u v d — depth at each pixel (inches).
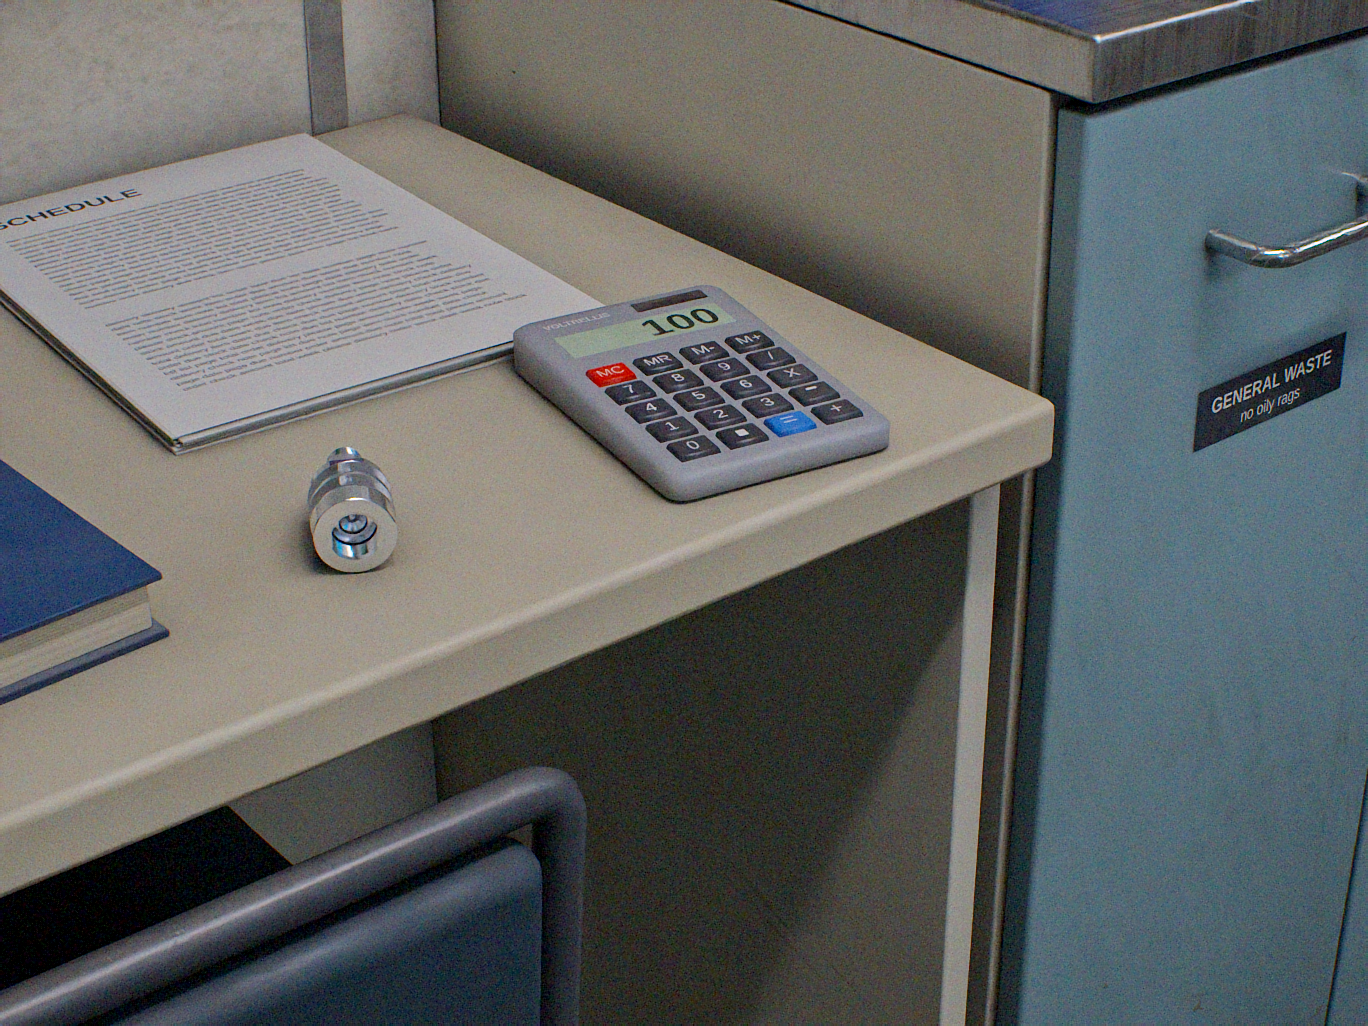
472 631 33.54
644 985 55.20
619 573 34.94
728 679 48.67
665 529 36.03
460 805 33.80
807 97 43.66
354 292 43.12
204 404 39.14
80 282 43.71
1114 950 48.55
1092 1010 48.89
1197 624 46.04
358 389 39.71
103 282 43.69
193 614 33.92
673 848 52.33
